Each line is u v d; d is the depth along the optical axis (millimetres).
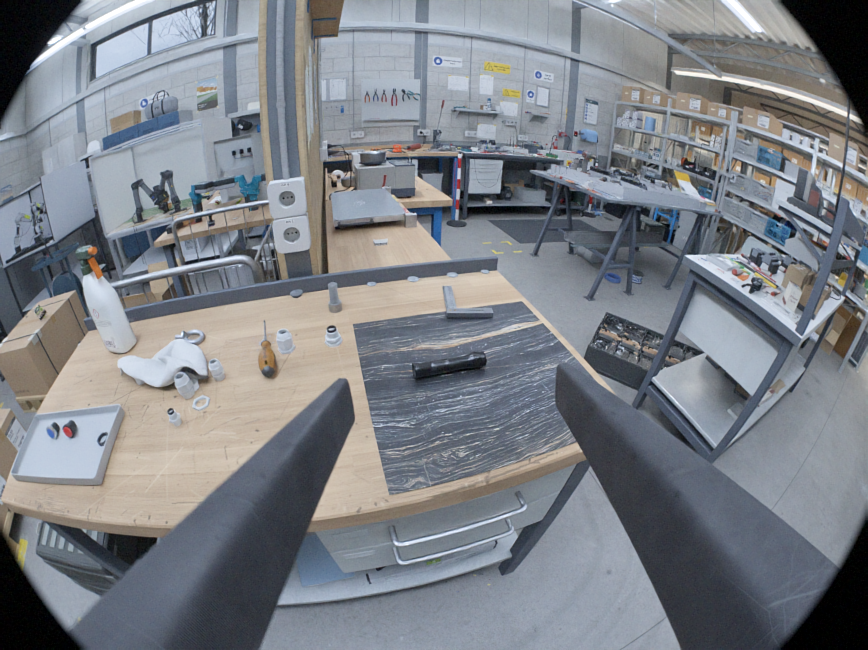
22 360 1073
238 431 460
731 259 1232
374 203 1378
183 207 2730
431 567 845
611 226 4696
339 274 823
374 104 3831
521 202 4628
